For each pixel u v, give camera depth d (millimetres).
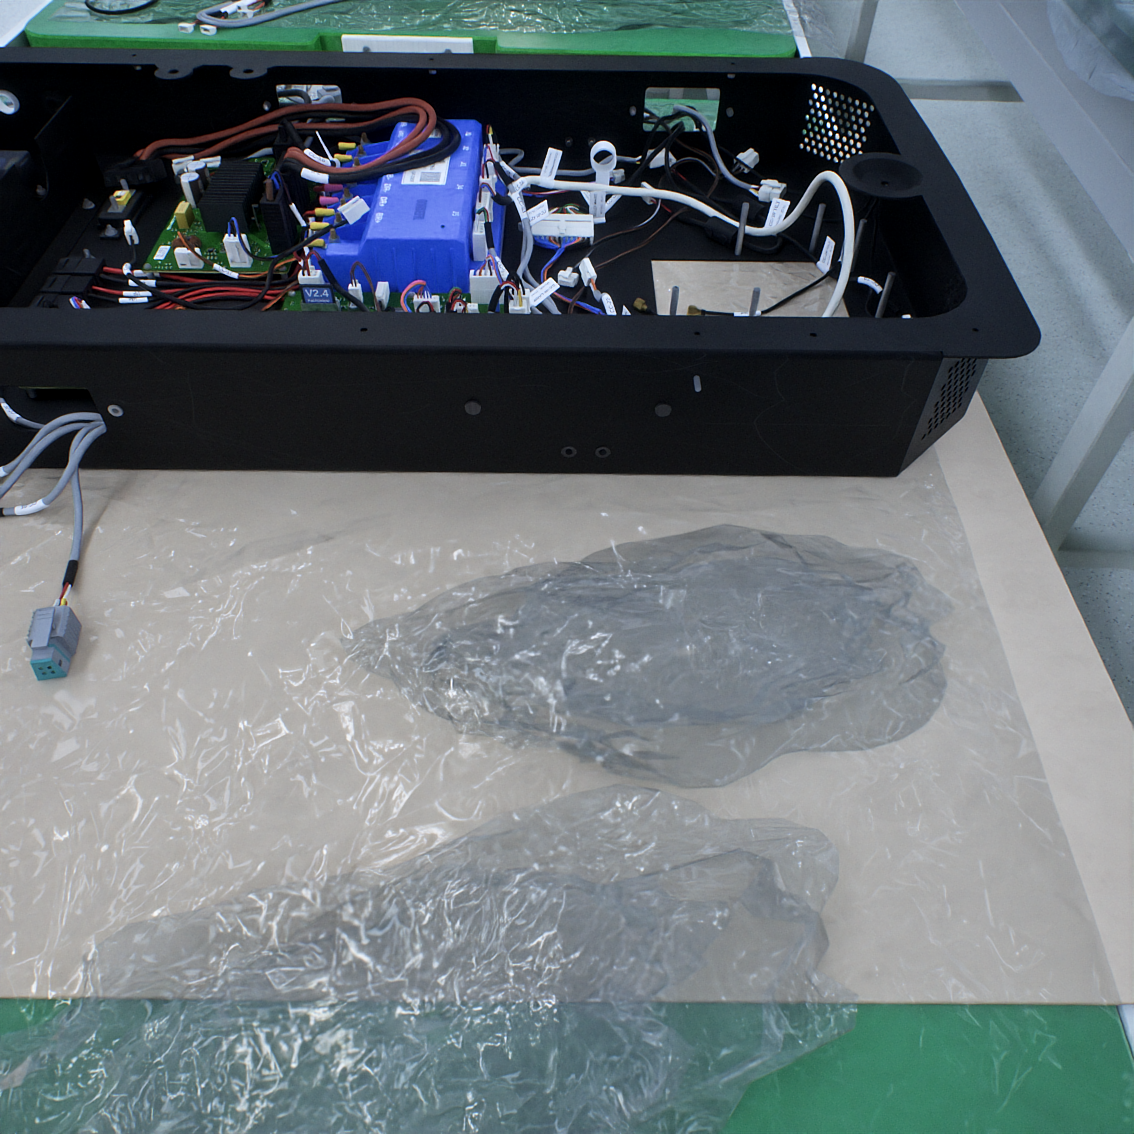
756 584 556
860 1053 390
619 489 608
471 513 592
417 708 495
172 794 460
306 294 680
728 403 569
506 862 439
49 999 400
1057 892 433
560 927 420
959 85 2443
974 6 1532
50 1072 381
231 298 742
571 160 908
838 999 401
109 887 429
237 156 906
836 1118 374
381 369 550
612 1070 384
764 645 526
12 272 738
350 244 722
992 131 2808
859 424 582
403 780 467
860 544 578
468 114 876
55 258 778
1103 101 1131
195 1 1202
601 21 1173
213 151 877
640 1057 388
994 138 2777
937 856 444
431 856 441
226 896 427
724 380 556
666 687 506
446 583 553
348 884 431
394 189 752
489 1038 392
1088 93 1166
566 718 492
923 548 577
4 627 527
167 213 832
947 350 545
